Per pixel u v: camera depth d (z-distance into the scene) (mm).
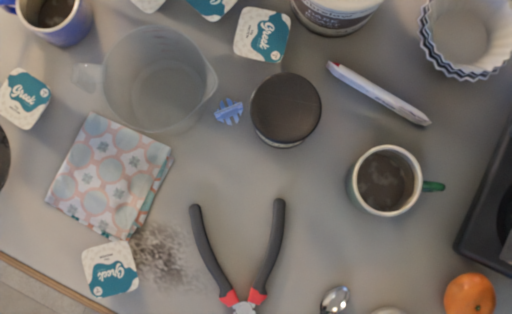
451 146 976
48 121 981
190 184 973
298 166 975
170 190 973
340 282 962
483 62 928
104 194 968
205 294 962
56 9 987
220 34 989
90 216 968
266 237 967
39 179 974
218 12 938
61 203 969
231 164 975
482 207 930
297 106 887
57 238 968
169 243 967
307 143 977
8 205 972
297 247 966
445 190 972
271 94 889
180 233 968
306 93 889
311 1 843
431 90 982
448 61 889
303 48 987
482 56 947
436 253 965
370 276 963
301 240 967
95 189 969
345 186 965
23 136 979
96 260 915
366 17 906
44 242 967
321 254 965
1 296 1861
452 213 969
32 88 932
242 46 937
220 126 979
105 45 989
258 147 977
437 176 973
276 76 888
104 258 914
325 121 979
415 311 959
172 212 970
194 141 978
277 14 937
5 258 966
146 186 969
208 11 938
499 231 924
